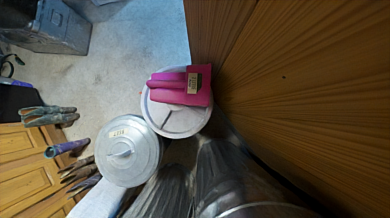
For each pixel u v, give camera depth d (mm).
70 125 985
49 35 767
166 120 426
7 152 679
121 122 467
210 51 260
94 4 1063
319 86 105
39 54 1107
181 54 916
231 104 389
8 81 1052
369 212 154
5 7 727
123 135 450
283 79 135
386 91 72
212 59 280
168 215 435
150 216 415
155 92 320
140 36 976
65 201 746
